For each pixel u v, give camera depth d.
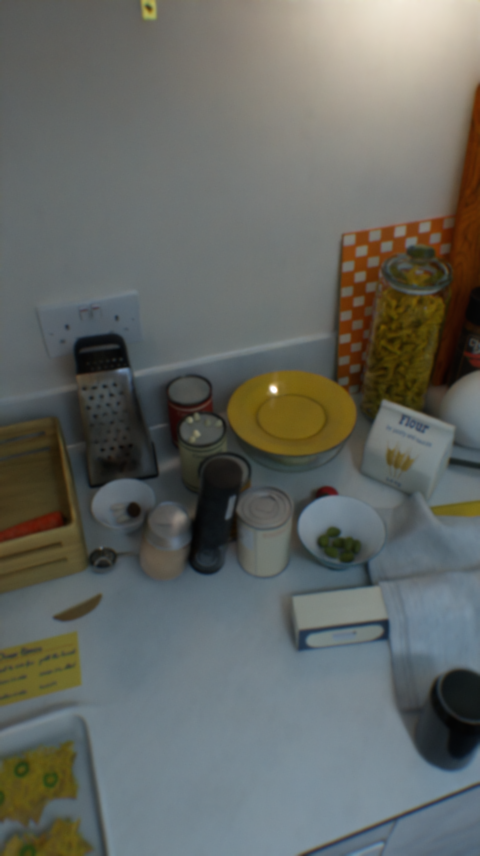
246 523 0.800
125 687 0.756
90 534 0.927
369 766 0.686
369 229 0.990
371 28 0.804
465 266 1.034
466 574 0.781
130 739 0.711
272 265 0.980
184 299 0.969
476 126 0.902
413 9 0.805
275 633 0.805
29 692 0.752
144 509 0.953
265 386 1.033
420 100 0.886
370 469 0.986
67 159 0.788
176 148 0.822
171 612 0.830
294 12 0.764
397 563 0.875
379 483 0.993
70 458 1.045
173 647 0.793
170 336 1.004
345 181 0.929
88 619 0.824
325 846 0.634
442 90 0.887
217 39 0.756
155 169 0.830
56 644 0.798
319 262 1.005
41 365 0.963
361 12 0.788
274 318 1.047
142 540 0.812
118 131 0.786
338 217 0.963
